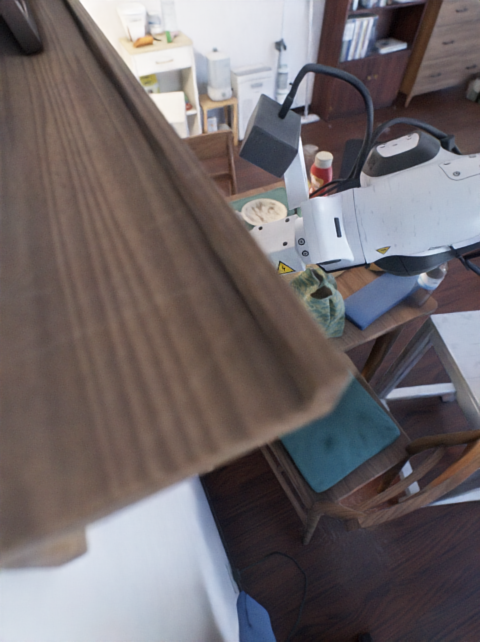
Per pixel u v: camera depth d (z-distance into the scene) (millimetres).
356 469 939
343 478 927
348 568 1149
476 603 1086
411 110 3220
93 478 84
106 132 196
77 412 95
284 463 954
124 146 185
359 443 945
